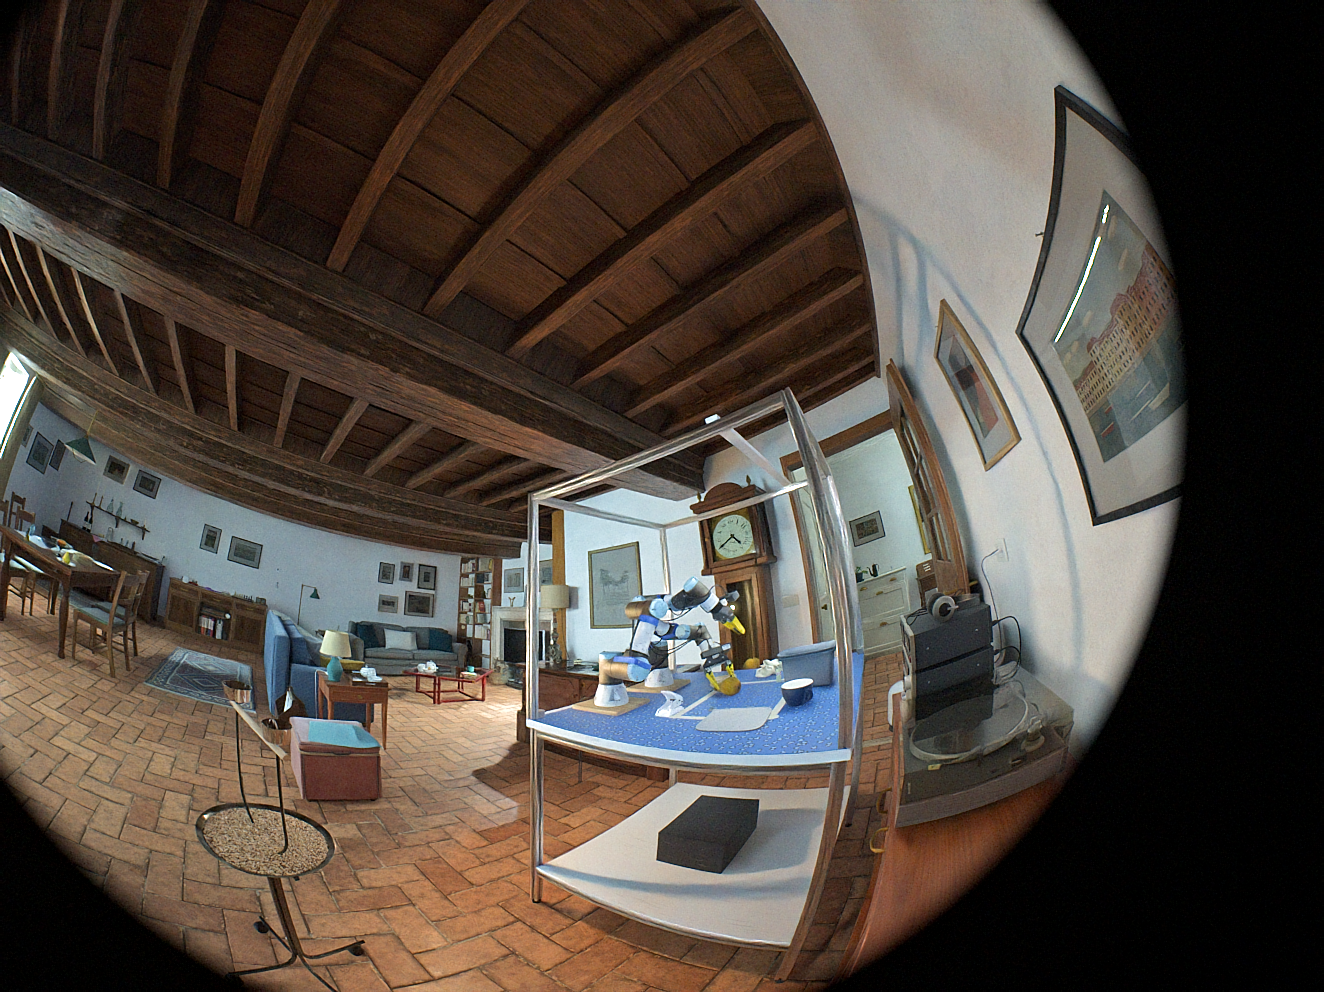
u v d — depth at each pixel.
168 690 1.277
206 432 2.181
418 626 5.803
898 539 2.838
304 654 2.268
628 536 3.068
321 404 2.207
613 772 1.629
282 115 0.664
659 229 1.096
